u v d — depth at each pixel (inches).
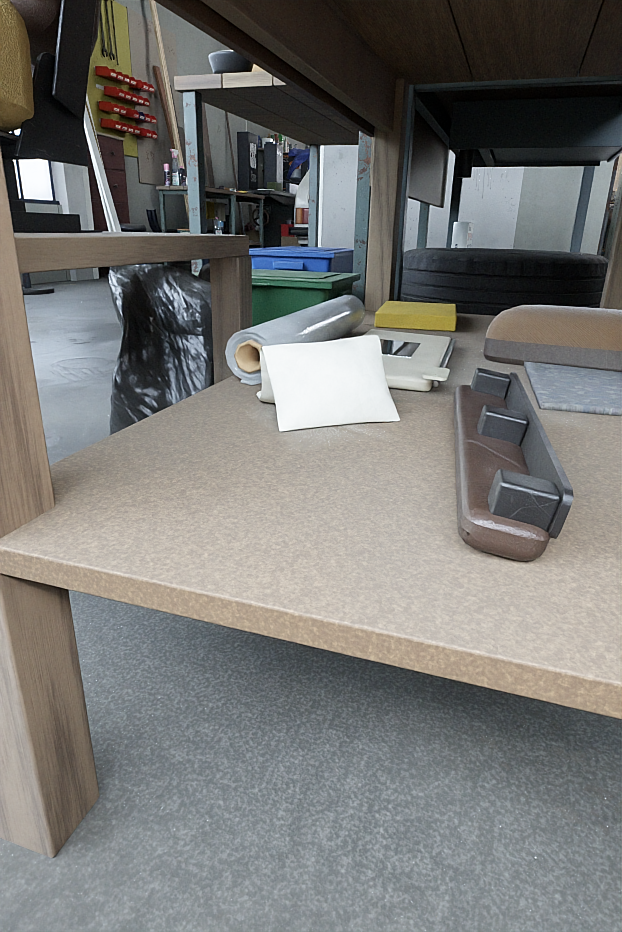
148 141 264.23
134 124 253.46
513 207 153.33
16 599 15.25
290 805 20.19
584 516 16.29
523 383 30.62
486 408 18.75
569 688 10.58
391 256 54.41
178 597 12.79
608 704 10.44
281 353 23.07
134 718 23.60
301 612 11.95
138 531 14.93
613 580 13.30
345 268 80.14
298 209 277.25
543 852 18.85
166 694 24.84
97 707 24.09
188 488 17.45
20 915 16.80
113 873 17.95
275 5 26.22
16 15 23.27
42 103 25.07
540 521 13.33
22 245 20.00
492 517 13.44
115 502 16.46
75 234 25.50
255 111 77.00
